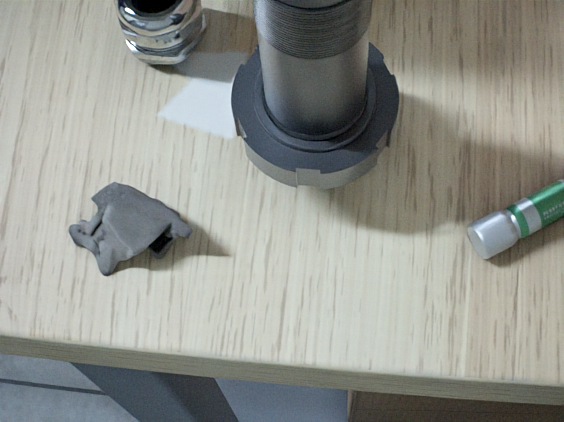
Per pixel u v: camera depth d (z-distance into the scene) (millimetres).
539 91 365
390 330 337
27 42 382
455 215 350
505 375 330
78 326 342
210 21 381
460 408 933
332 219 351
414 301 340
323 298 342
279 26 257
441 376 332
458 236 347
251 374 358
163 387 531
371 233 349
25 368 1256
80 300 346
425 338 336
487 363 332
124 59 377
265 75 297
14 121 370
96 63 377
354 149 318
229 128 365
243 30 379
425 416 985
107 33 381
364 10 258
